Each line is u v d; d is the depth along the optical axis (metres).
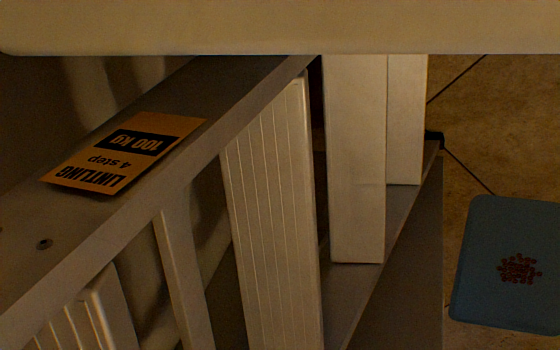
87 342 0.268
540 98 1.110
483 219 1.282
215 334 0.829
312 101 1.239
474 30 0.267
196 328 0.548
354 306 0.746
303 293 0.551
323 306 0.750
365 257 0.817
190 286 0.525
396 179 1.014
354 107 0.695
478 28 0.267
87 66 0.569
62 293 0.239
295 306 0.562
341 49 0.291
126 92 0.645
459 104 1.158
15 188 0.343
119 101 0.631
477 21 0.265
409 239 0.984
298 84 0.437
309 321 0.570
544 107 1.118
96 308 0.255
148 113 0.354
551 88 1.095
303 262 0.531
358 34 0.283
